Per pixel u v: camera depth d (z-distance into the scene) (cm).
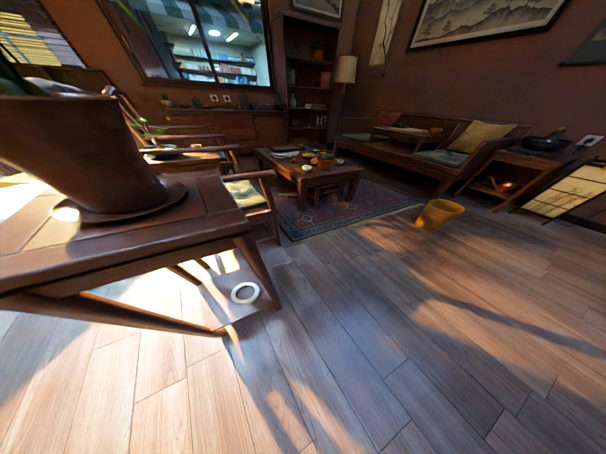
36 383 58.3
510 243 129.8
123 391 57.6
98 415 53.2
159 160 98.2
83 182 20.4
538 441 52.8
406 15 188.7
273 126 253.5
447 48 174.0
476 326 79.7
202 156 107.8
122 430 51.1
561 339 76.7
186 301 83.2
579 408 59.1
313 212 151.9
